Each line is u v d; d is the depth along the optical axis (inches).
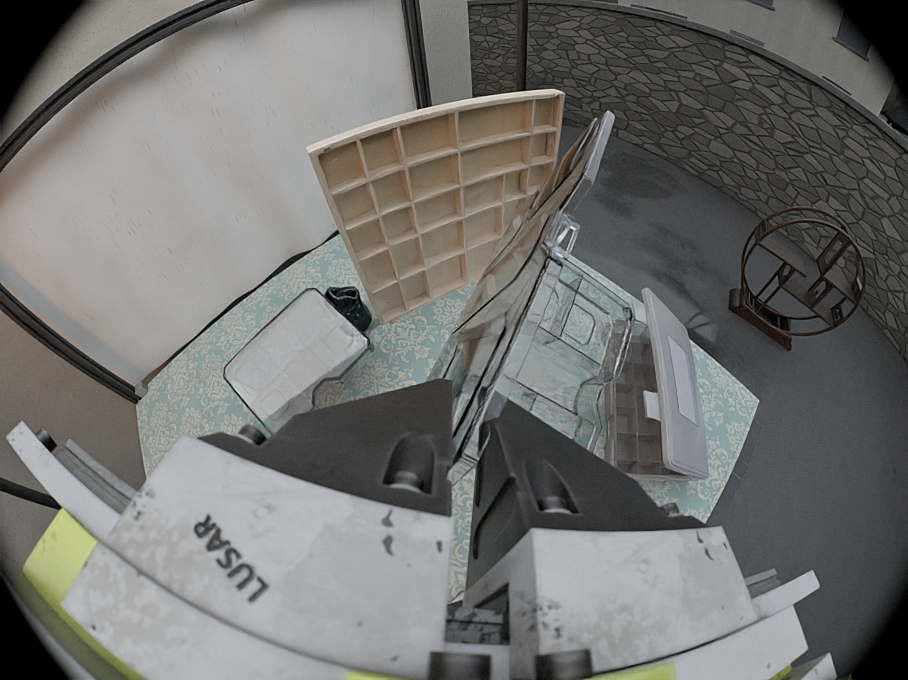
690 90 73.58
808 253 70.65
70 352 12.87
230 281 24.64
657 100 87.15
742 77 54.24
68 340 13.53
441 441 2.34
